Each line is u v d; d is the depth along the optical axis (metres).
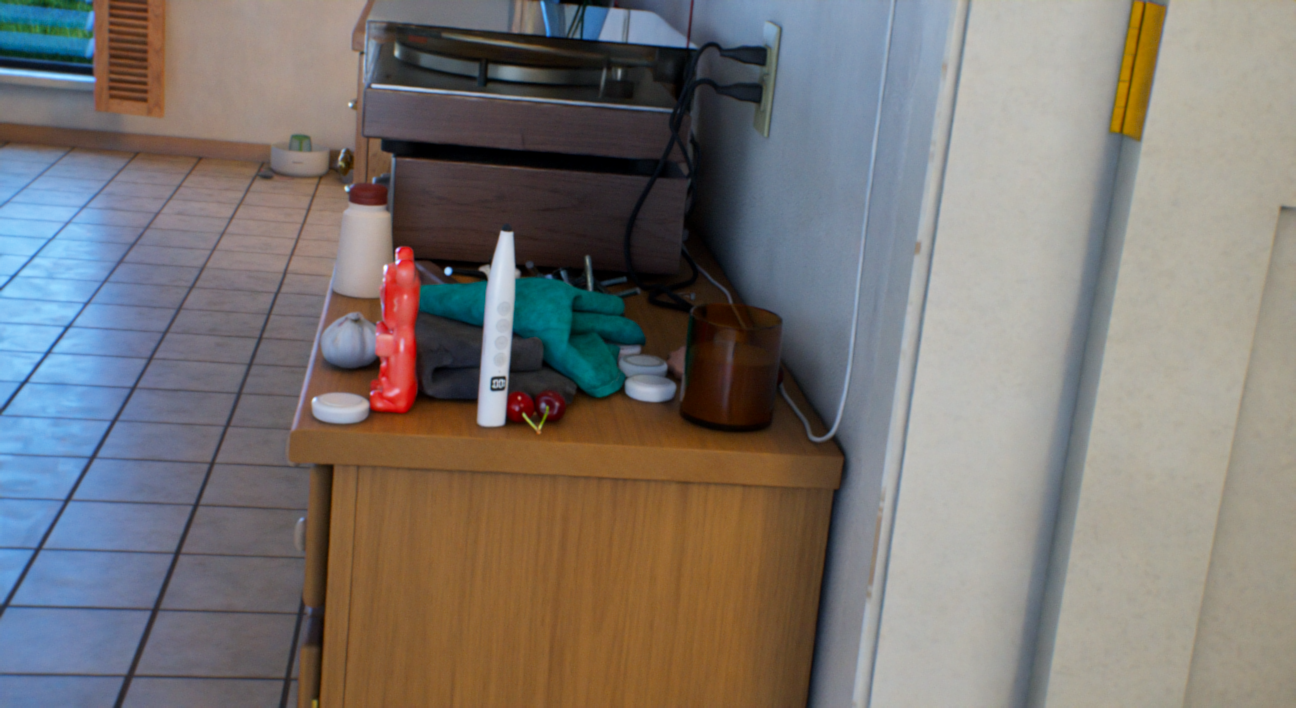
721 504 1.388
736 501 1.389
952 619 1.265
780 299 1.678
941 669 1.275
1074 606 1.229
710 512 1.389
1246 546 1.239
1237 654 1.262
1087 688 1.248
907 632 1.264
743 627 1.421
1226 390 1.193
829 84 1.530
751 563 1.406
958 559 1.252
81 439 3.118
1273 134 1.145
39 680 2.256
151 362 3.592
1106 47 1.158
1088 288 1.205
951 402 1.217
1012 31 1.148
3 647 2.336
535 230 1.849
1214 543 1.236
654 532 1.388
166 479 2.967
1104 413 1.191
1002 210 1.182
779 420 1.450
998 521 1.247
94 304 3.970
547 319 1.460
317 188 5.519
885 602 1.255
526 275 1.865
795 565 1.411
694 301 1.825
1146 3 1.147
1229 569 1.243
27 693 2.222
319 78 5.817
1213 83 1.132
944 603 1.261
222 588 2.567
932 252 1.188
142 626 2.426
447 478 1.355
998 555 1.255
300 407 1.367
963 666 1.277
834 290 1.463
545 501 1.370
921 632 1.265
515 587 1.388
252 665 2.342
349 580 1.370
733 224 1.956
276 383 3.533
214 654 2.363
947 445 1.226
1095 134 1.174
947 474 1.232
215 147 5.830
